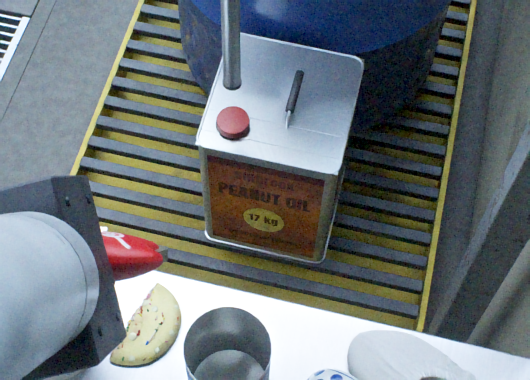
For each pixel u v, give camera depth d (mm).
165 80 2068
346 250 1789
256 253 1779
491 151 1840
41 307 370
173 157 1881
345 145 1490
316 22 1576
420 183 1947
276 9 1566
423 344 826
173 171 1952
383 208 1831
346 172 1870
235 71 1359
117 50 2124
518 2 1923
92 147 1900
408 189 1853
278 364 874
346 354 880
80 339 494
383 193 1934
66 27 2155
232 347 870
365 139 1914
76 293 428
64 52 2119
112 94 2011
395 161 1884
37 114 2034
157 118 1941
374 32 1622
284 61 1573
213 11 1672
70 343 494
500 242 1105
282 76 1557
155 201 1830
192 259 1770
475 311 1291
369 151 1984
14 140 2000
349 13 1560
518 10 1896
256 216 1656
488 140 1923
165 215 1901
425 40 1767
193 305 902
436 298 1835
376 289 1827
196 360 850
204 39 1781
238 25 1274
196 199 1920
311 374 812
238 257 1857
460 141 2017
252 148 1486
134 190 1928
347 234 1886
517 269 1304
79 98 2057
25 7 2183
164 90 1962
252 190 1575
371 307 1735
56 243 428
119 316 560
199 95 1957
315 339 887
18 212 471
